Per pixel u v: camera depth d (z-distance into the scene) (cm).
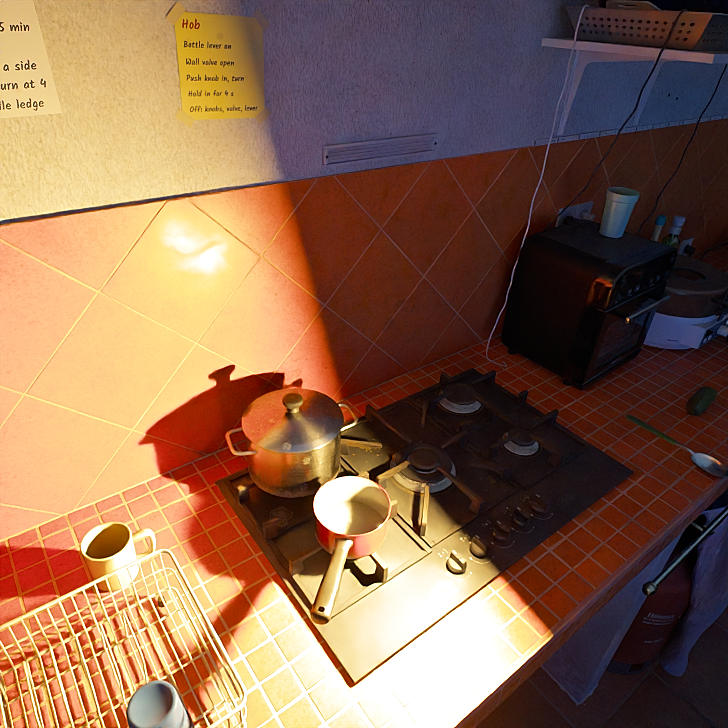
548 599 97.4
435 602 95.0
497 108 129.4
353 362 139.3
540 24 125.1
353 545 93.8
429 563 101.7
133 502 111.7
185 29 82.0
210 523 108.2
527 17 121.8
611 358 152.5
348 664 85.4
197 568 99.5
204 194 95.3
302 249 113.1
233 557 101.8
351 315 130.9
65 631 88.6
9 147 75.8
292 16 90.7
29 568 97.9
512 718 166.1
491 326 170.7
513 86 129.2
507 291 157.2
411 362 154.2
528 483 118.9
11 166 77.0
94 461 106.7
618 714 168.4
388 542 105.2
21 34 70.8
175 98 85.8
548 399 148.0
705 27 101.3
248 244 104.9
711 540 147.3
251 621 91.5
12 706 78.9
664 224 211.8
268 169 101.1
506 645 90.0
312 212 110.3
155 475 117.5
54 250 84.6
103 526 95.6
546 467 124.6
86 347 95.0
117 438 107.4
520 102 133.1
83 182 83.5
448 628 92.1
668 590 155.6
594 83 147.0
